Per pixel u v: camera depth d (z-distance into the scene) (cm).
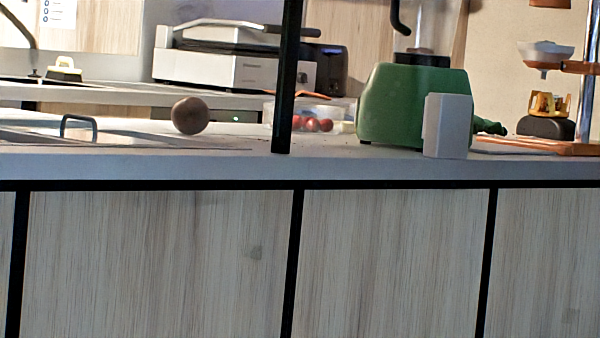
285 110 298.9
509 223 348.6
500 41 715.9
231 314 291.5
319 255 306.4
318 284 307.2
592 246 372.7
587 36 379.6
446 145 327.5
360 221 313.6
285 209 298.2
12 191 253.2
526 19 706.9
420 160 321.4
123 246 271.3
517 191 349.2
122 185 269.0
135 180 270.9
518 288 353.8
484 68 721.5
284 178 294.3
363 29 677.6
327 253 307.9
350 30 671.9
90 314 267.9
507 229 348.3
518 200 349.9
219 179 282.7
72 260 263.8
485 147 365.2
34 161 253.5
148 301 276.8
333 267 309.7
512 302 352.9
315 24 656.5
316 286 306.8
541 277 359.6
